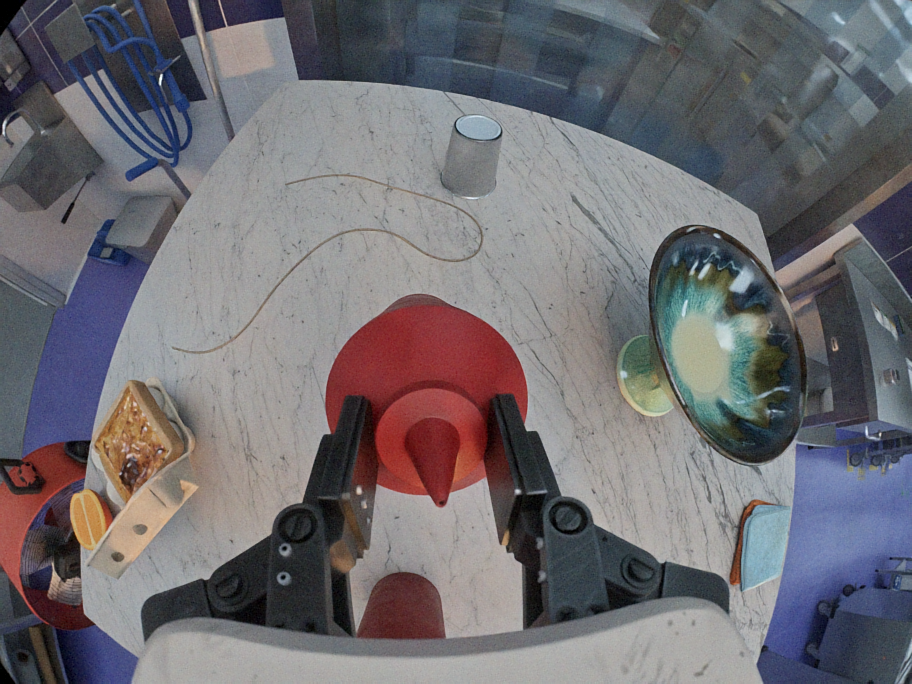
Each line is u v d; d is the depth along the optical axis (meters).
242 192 0.403
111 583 0.208
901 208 0.381
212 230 0.379
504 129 0.506
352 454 0.077
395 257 0.400
